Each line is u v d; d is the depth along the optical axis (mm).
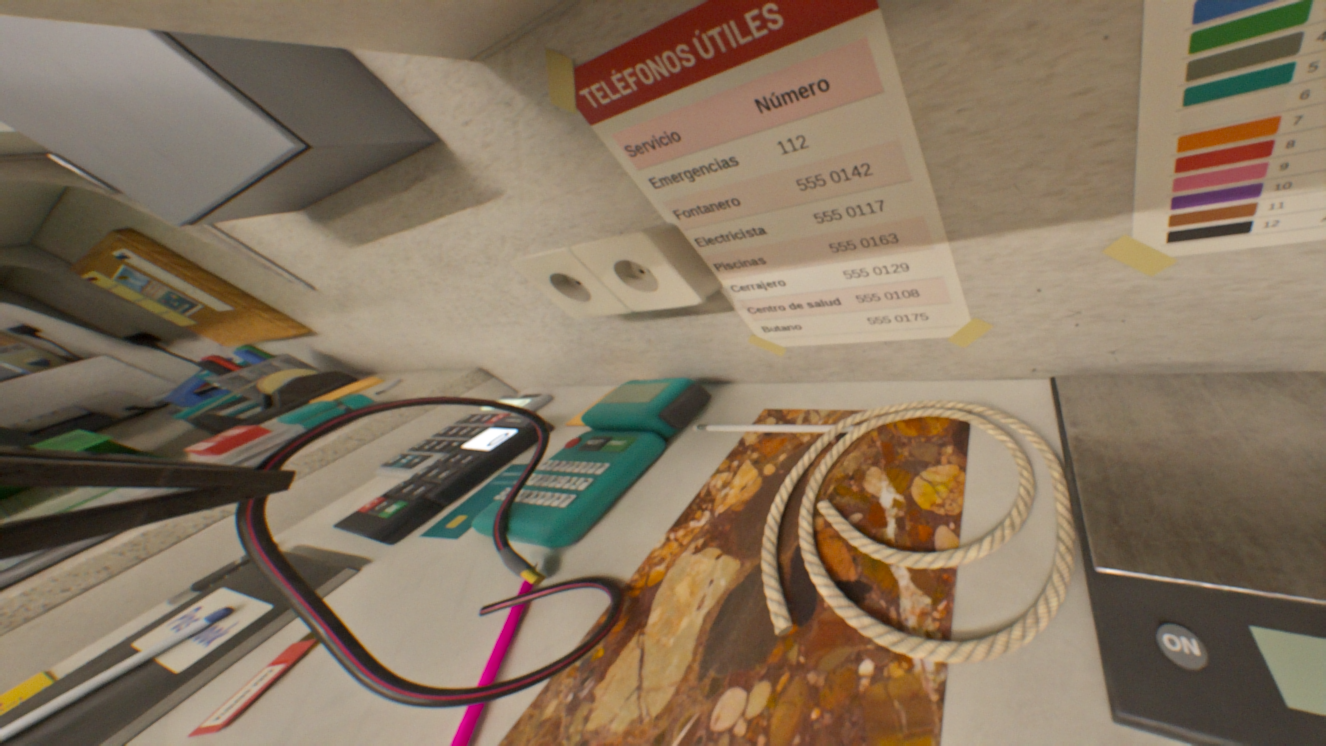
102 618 336
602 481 299
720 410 396
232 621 278
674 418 357
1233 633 139
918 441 287
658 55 211
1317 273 214
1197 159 188
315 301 556
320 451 448
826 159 231
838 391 376
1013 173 213
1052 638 165
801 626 192
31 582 321
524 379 584
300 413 463
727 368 427
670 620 210
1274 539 159
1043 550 198
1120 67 171
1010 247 245
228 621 279
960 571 198
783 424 347
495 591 258
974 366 332
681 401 368
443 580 277
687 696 177
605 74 225
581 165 276
